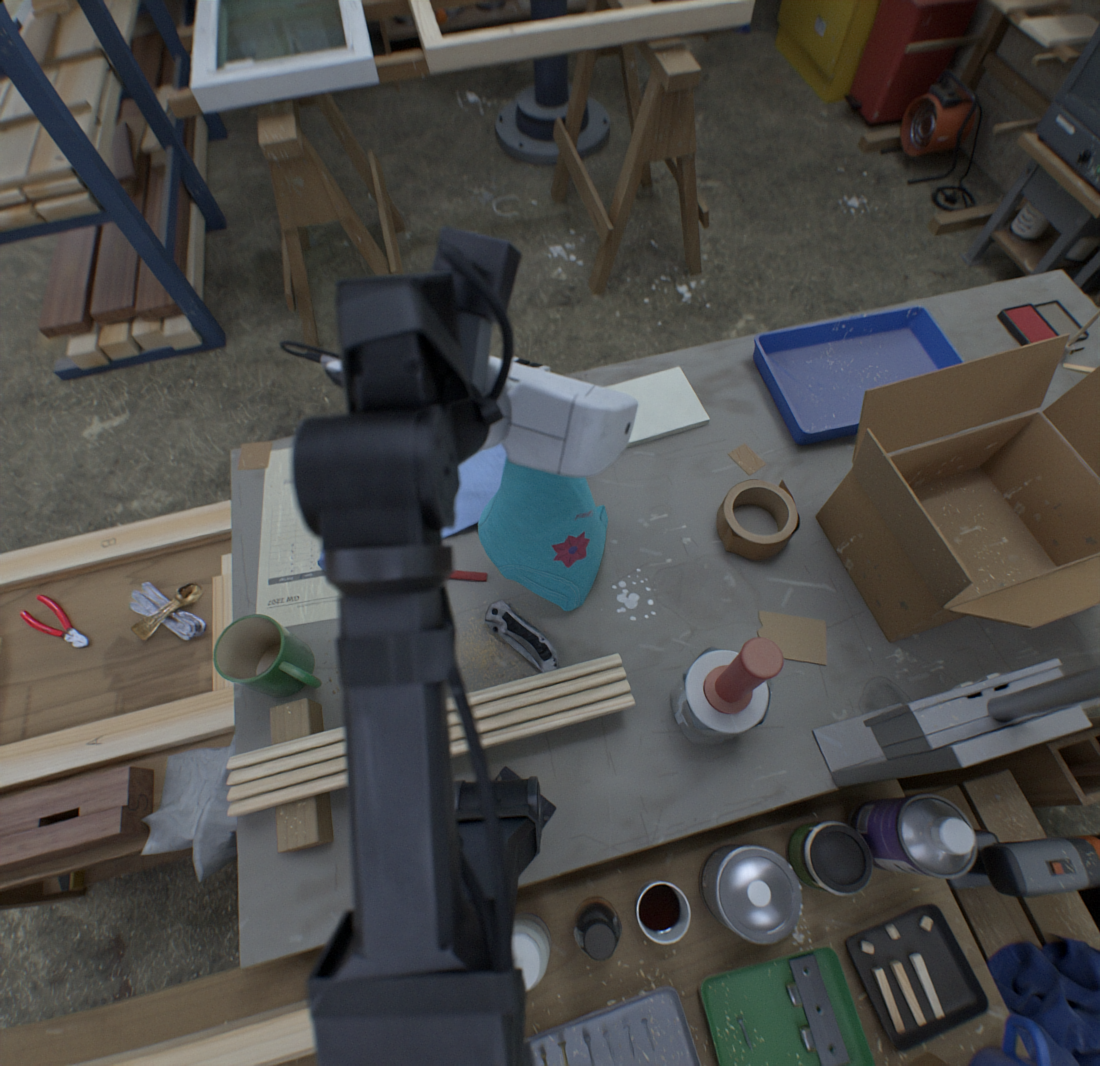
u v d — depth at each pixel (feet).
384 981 0.781
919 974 2.114
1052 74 7.148
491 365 1.201
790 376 3.113
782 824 2.374
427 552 0.793
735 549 2.628
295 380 6.823
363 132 9.095
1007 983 2.903
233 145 9.015
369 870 0.790
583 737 2.321
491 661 2.464
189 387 6.808
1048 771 3.201
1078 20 6.146
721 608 2.551
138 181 7.635
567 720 2.151
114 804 2.754
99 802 2.759
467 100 9.448
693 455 2.908
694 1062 2.025
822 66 8.993
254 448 2.972
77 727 3.001
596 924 1.845
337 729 2.169
